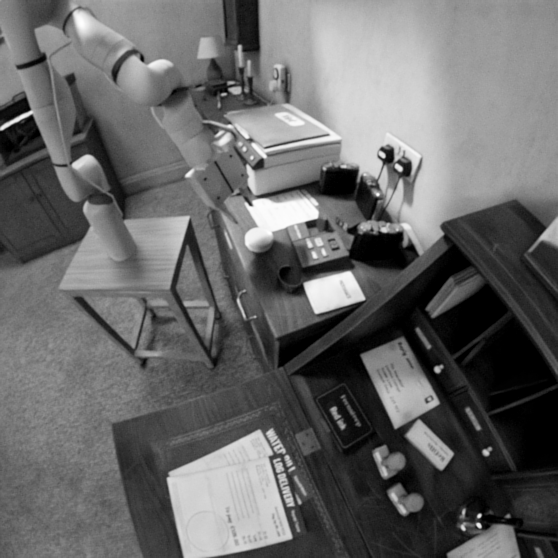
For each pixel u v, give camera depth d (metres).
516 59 0.273
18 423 1.014
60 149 0.445
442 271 0.409
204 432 0.435
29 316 1.420
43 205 1.462
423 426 0.409
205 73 1.638
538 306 0.247
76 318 1.422
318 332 0.643
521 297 0.256
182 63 1.518
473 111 0.414
